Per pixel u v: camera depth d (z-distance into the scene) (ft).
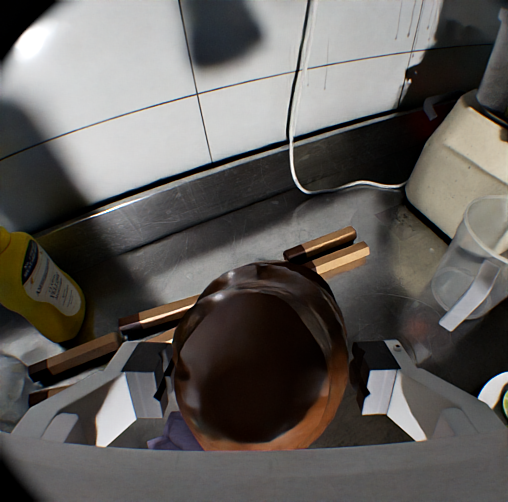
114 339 1.214
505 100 1.266
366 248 1.505
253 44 1.250
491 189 1.278
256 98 1.448
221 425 0.235
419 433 0.266
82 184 1.312
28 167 1.131
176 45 1.109
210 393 0.238
